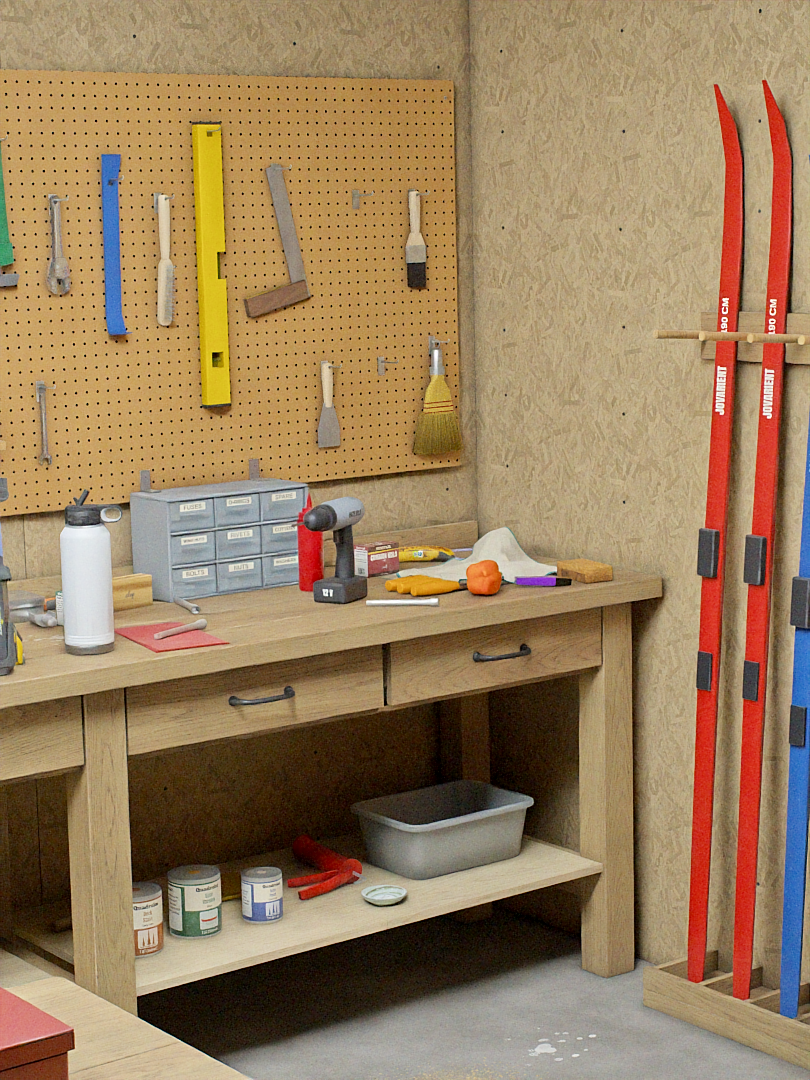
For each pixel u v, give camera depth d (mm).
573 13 4848
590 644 4749
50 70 4492
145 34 4617
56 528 4610
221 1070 2488
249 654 4145
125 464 4668
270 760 5009
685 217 4641
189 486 4764
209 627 4310
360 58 4957
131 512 4681
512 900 5364
